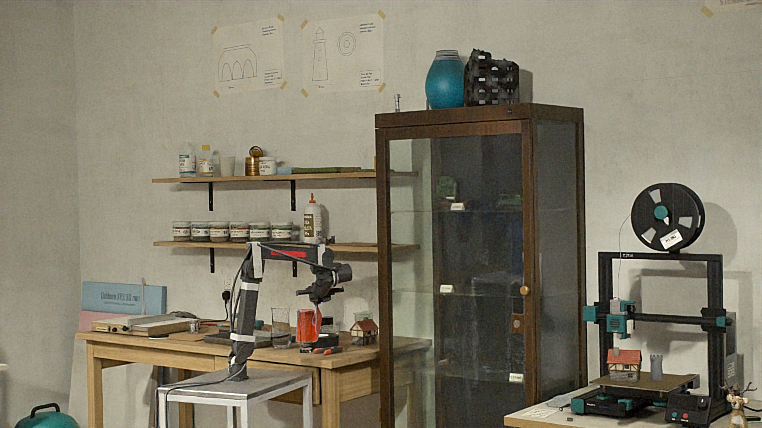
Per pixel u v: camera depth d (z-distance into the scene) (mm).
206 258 4724
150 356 4112
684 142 3351
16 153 5001
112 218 5122
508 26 3732
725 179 3274
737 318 3265
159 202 4907
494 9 3765
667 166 3388
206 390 3265
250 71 4515
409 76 4004
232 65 4581
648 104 3421
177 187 4827
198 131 4730
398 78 4036
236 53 4563
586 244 3572
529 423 3018
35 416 4621
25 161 5040
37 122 5093
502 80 3536
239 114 4568
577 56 3571
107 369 4983
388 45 4060
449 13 3883
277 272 4458
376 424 4155
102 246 5176
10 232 4975
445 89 3687
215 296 4696
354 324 3855
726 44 3259
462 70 3717
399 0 4021
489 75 3523
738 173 3249
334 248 3979
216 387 3311
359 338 3847
